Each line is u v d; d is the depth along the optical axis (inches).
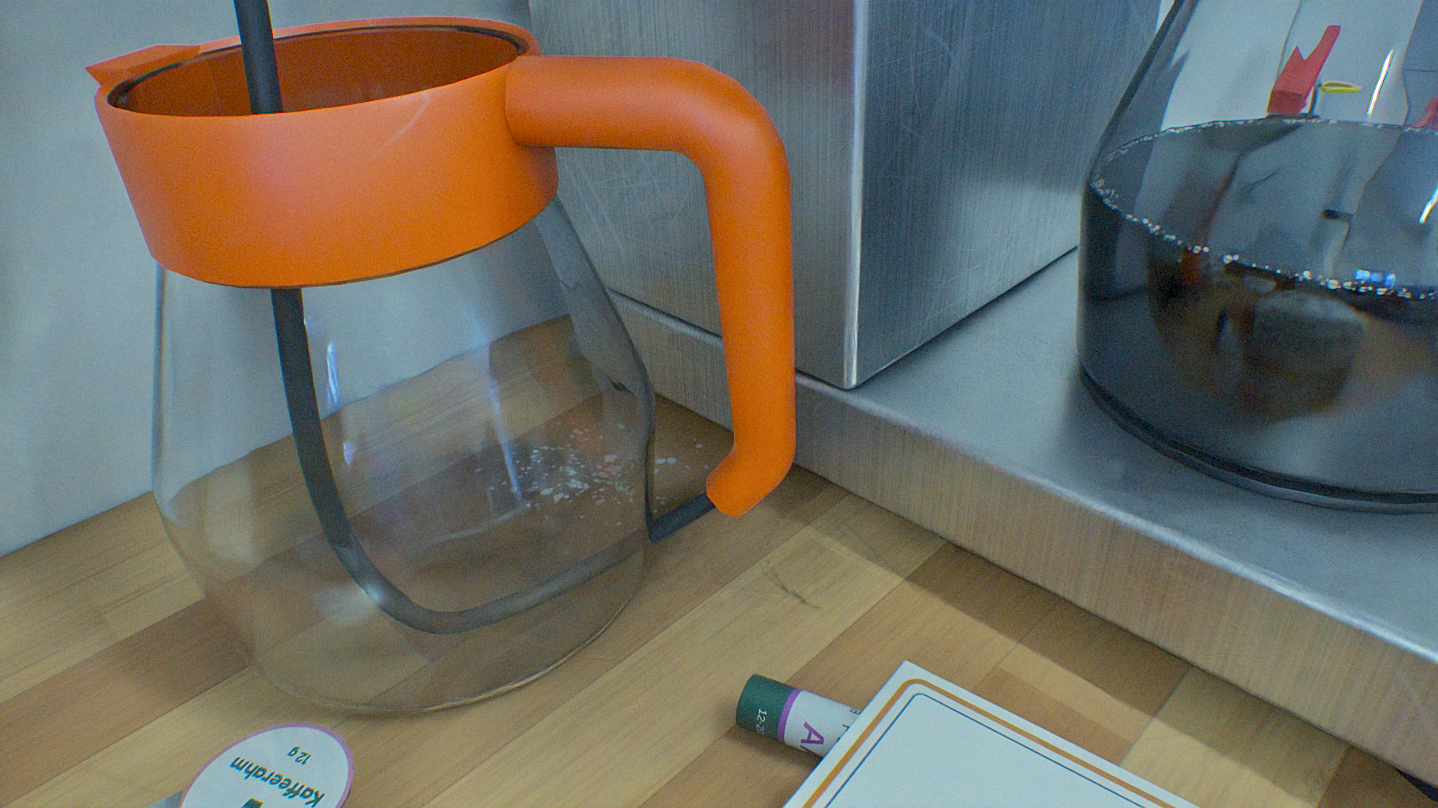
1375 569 9.56
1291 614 9.50
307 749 9.62
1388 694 9.13
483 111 8.87
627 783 10.20
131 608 12.80
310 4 14.43
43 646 12.27
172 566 13.48
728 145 8.74
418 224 8.80
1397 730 9.21
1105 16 14.10
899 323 12.94
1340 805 9.60
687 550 13.30
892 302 12.63
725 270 9.48
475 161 8.95
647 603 12.47
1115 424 11.89
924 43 11.16
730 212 9.08
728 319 9.79
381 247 8.73
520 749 10.63
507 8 16.76
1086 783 7.58
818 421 13.33
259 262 8.63
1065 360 13.24
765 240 9.22
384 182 8.48
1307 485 10.47
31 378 13.53
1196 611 10.26
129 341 14.28
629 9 12.65
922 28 11.04
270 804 9.10
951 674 11.25
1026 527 11.46
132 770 10.60
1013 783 7.62
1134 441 11.57
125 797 10.31
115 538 14.07
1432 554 9.71
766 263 9.35
